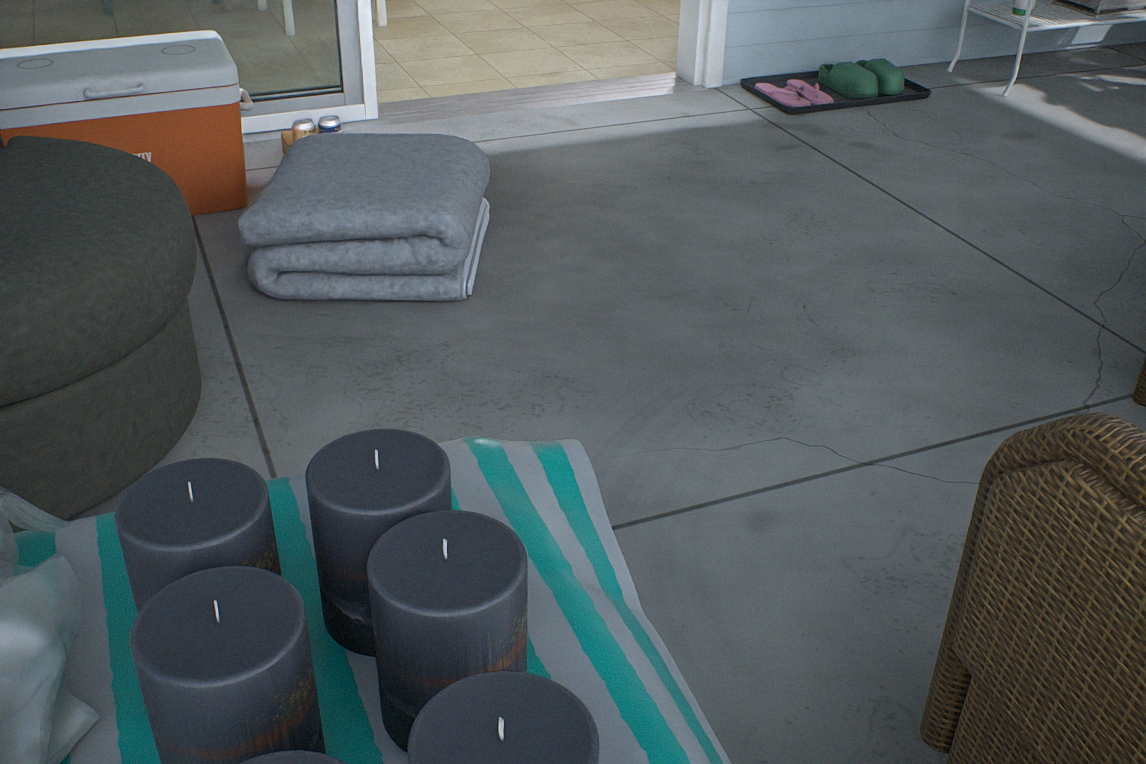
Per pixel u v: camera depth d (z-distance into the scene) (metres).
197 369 2.071
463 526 0.556
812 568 1.800
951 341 2.433
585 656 0.614
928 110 3.763
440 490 0.582
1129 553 0.958
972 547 1.206
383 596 0.512
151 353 1.840
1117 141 3.555
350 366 2.293
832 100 3.765
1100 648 1.009
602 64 4.120
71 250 1.693
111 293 1.691
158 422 1.891
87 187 1.884
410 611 0.505
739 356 2.360
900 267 2.737
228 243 2.772
